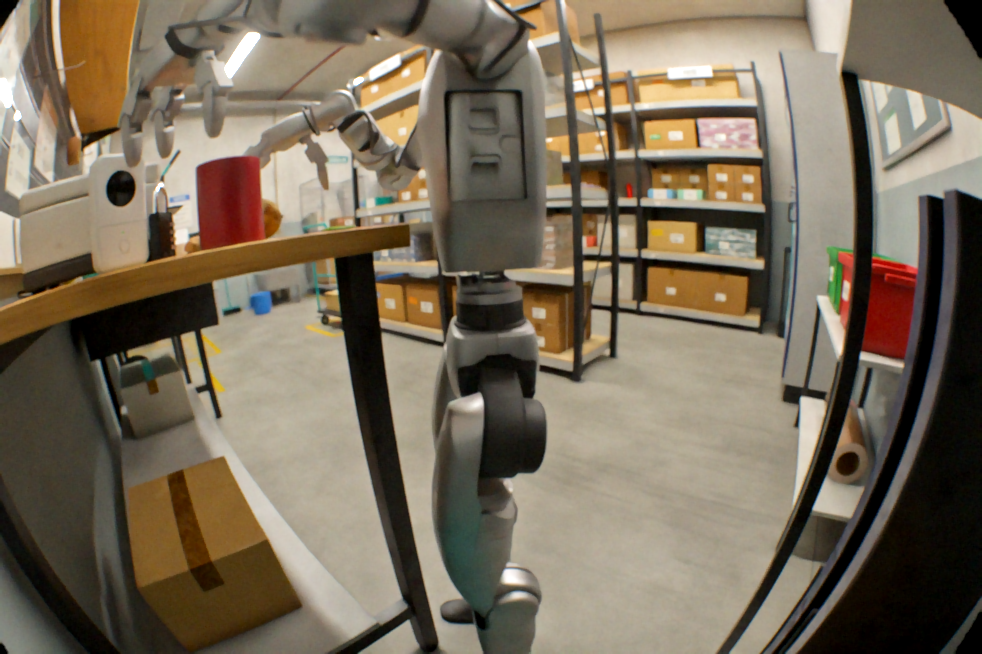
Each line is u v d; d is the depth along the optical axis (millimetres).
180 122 3820
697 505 1151
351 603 652
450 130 389
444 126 384
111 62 673
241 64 3224
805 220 1464
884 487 238
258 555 559
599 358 2581
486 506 442
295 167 5311
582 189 2059
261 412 2001
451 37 249
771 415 1622
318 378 2478
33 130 372
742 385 1984
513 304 504
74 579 329
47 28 215
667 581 875
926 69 128
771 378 2019
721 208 2813
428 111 391
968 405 125
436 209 437
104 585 459
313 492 1352
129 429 1274
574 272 2083
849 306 345
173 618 428
